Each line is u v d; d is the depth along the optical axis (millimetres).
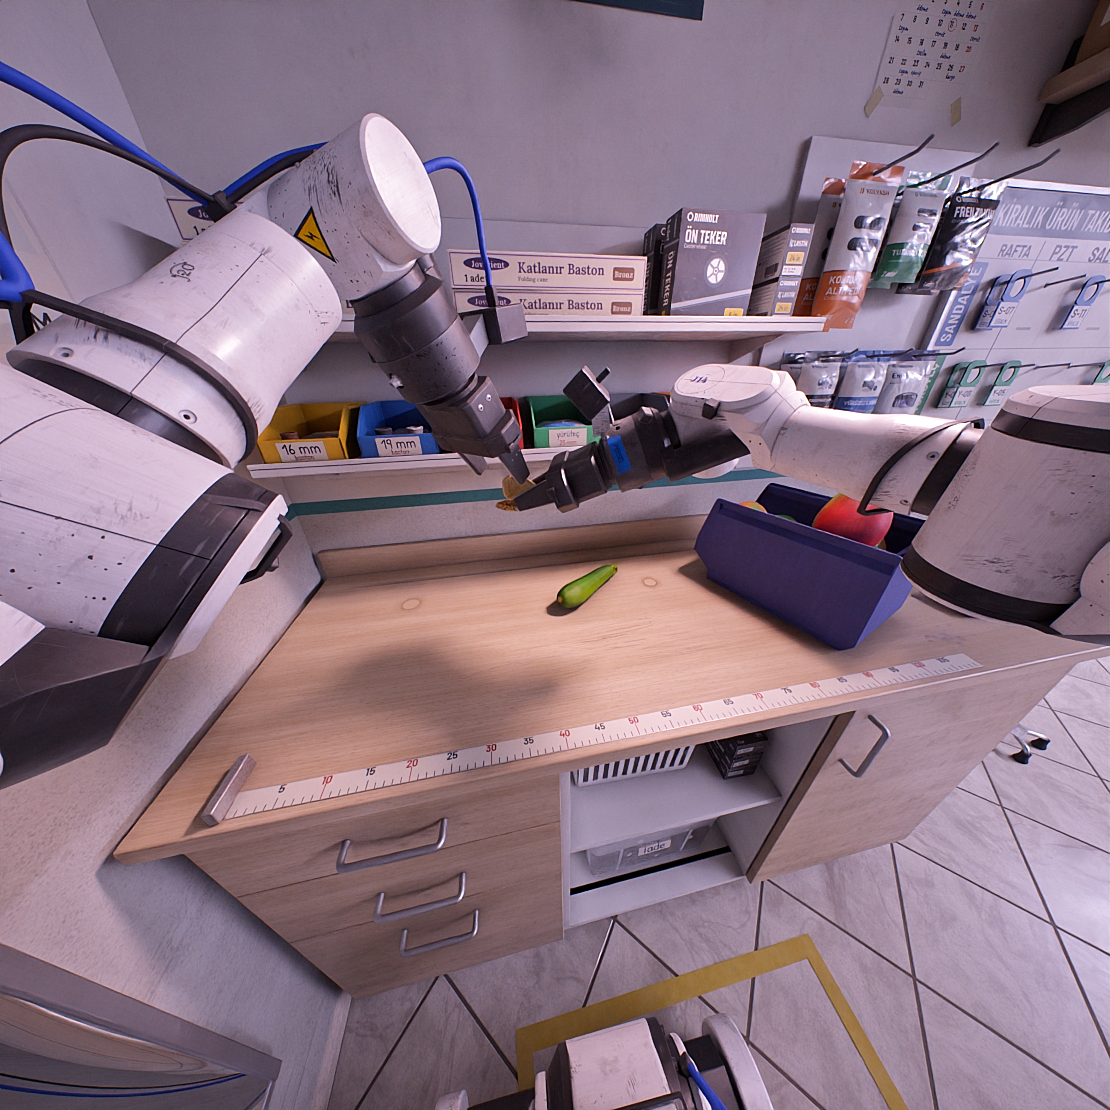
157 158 489
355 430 594
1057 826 1038
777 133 606
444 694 510
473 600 720
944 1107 649
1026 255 772
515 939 727
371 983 688
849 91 599
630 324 532
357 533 794
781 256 561
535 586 763
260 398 174
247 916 523
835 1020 737
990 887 920
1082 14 610
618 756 438
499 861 551
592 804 712
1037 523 180
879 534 516
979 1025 728
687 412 360
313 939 553
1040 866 956
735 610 674
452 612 685
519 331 359
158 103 468
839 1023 734
